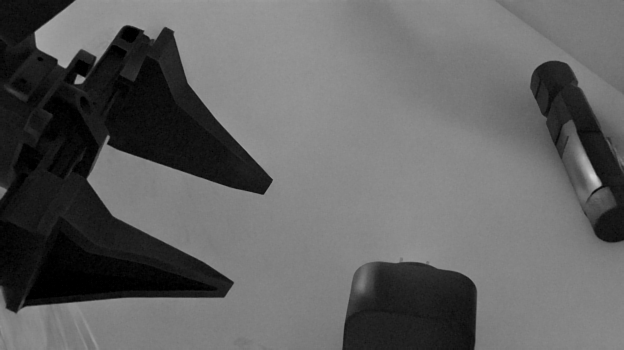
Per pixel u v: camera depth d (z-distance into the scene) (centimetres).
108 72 43.3
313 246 49.8
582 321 46.0
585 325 45.8
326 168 55.1
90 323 45.0
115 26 67.3
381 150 56.6
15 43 33.6
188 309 45.9
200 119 42.1
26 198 33.6
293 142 57.0
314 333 45.0
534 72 60.5
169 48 41.9
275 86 61.7
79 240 34.2
